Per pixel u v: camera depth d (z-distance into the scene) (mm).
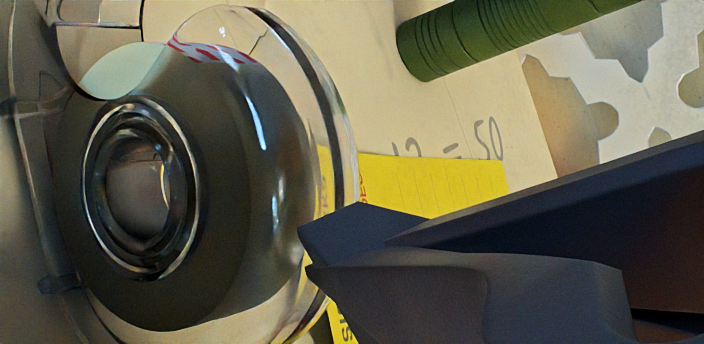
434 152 333
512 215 97
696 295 85
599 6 292
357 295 99
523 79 422
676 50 517
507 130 391
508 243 98
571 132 622
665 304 88
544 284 60
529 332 54
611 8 292
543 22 302
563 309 56
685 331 88
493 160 370
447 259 75
